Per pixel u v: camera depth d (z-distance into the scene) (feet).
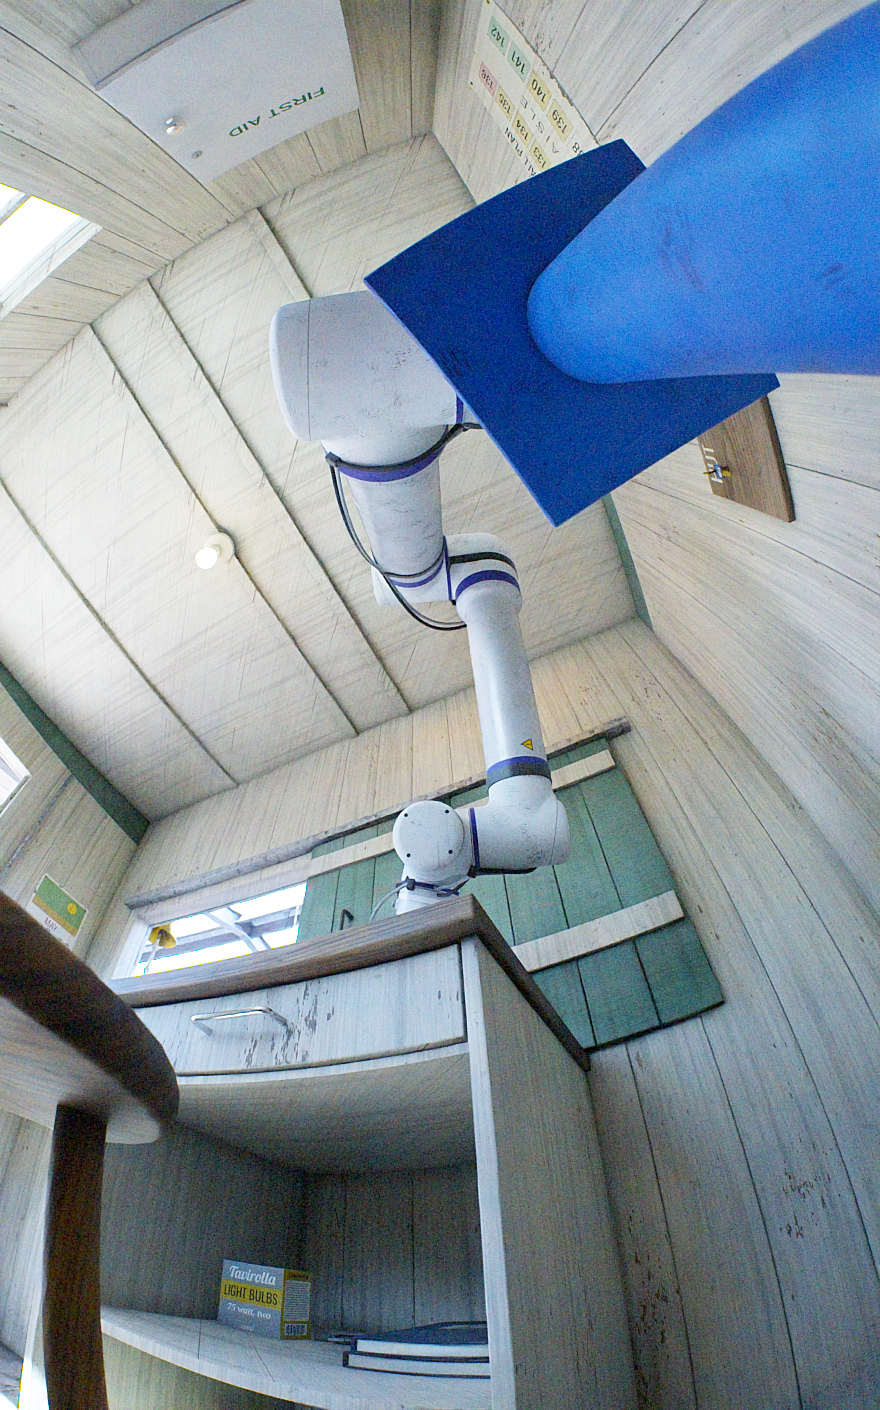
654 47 0.728
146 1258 1.354
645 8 0.562
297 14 0.881
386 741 6.712
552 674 6.227
